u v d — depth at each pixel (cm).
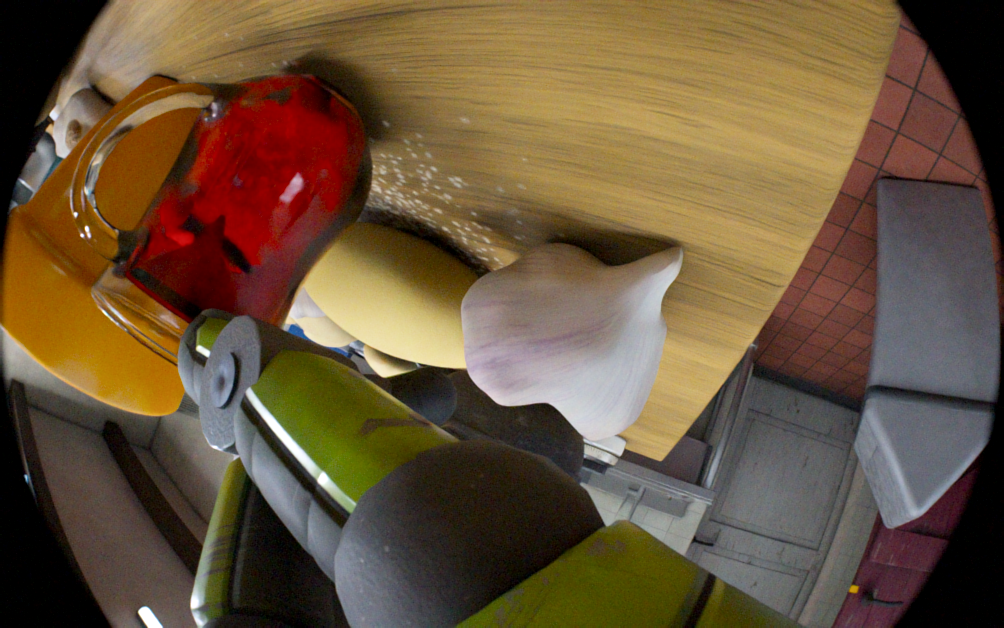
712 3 5.1
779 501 210.6
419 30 8.3
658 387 25.3
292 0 8.3
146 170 13.1
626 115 8.4
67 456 194.8
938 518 73.2
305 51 10.2
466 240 18.2
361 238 17.3
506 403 13.1
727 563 205.4
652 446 47.6
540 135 10.3
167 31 10.6
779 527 204.1
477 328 13.0
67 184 10.8
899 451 57.6
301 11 8.6
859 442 80.0
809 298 151.5
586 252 13.8
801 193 7.7
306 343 5.2
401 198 17.1
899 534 77.0
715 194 9.3
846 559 166.3
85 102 17.5
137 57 12.9
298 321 41.8
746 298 12.4
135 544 179.8
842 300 139.6
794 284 149.7
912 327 65.5
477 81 9.3
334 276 17.4
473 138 11.5
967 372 51.4
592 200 11.9
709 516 220.0
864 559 80.6
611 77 7.7
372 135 13.4
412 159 13.9
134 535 187.7
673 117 7.8
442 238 19.1
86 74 16.5
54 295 9.7
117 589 128.1
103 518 174.4
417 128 12.1
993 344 47.6
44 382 210.3
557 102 9.0
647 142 8.9
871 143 78.0
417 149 13.2
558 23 6.9
